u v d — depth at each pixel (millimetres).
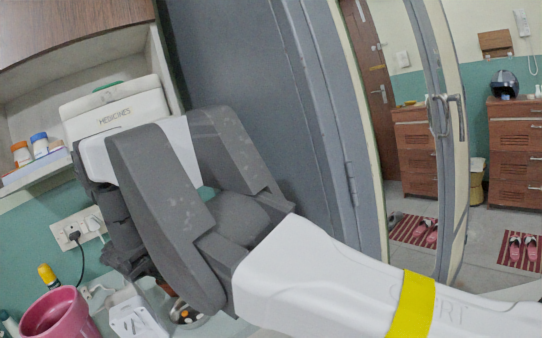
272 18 247
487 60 1205
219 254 112
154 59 495
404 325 81
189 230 114
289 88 276
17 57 261
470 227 1299
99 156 202
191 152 170
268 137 355
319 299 98
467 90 1466
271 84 300
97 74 516
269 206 152
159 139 120
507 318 68
